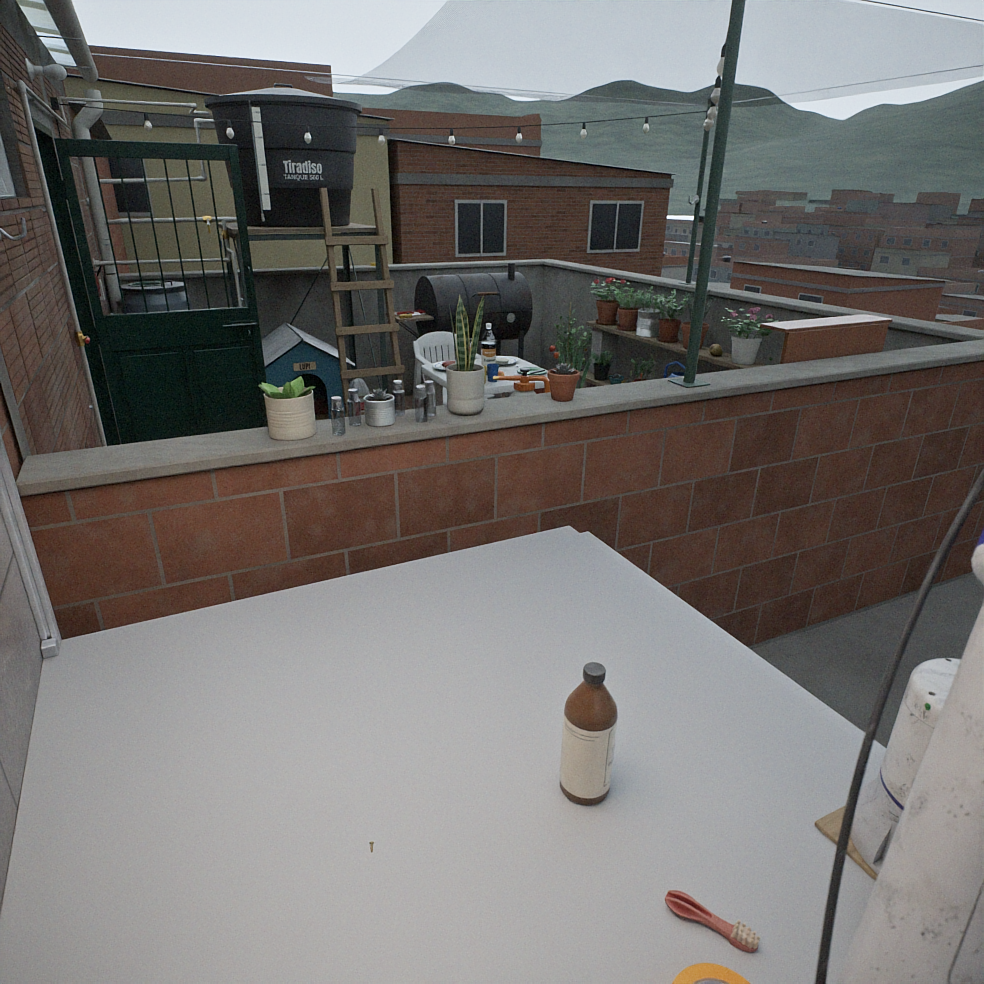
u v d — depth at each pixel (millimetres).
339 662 1374
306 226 4719
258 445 1714
